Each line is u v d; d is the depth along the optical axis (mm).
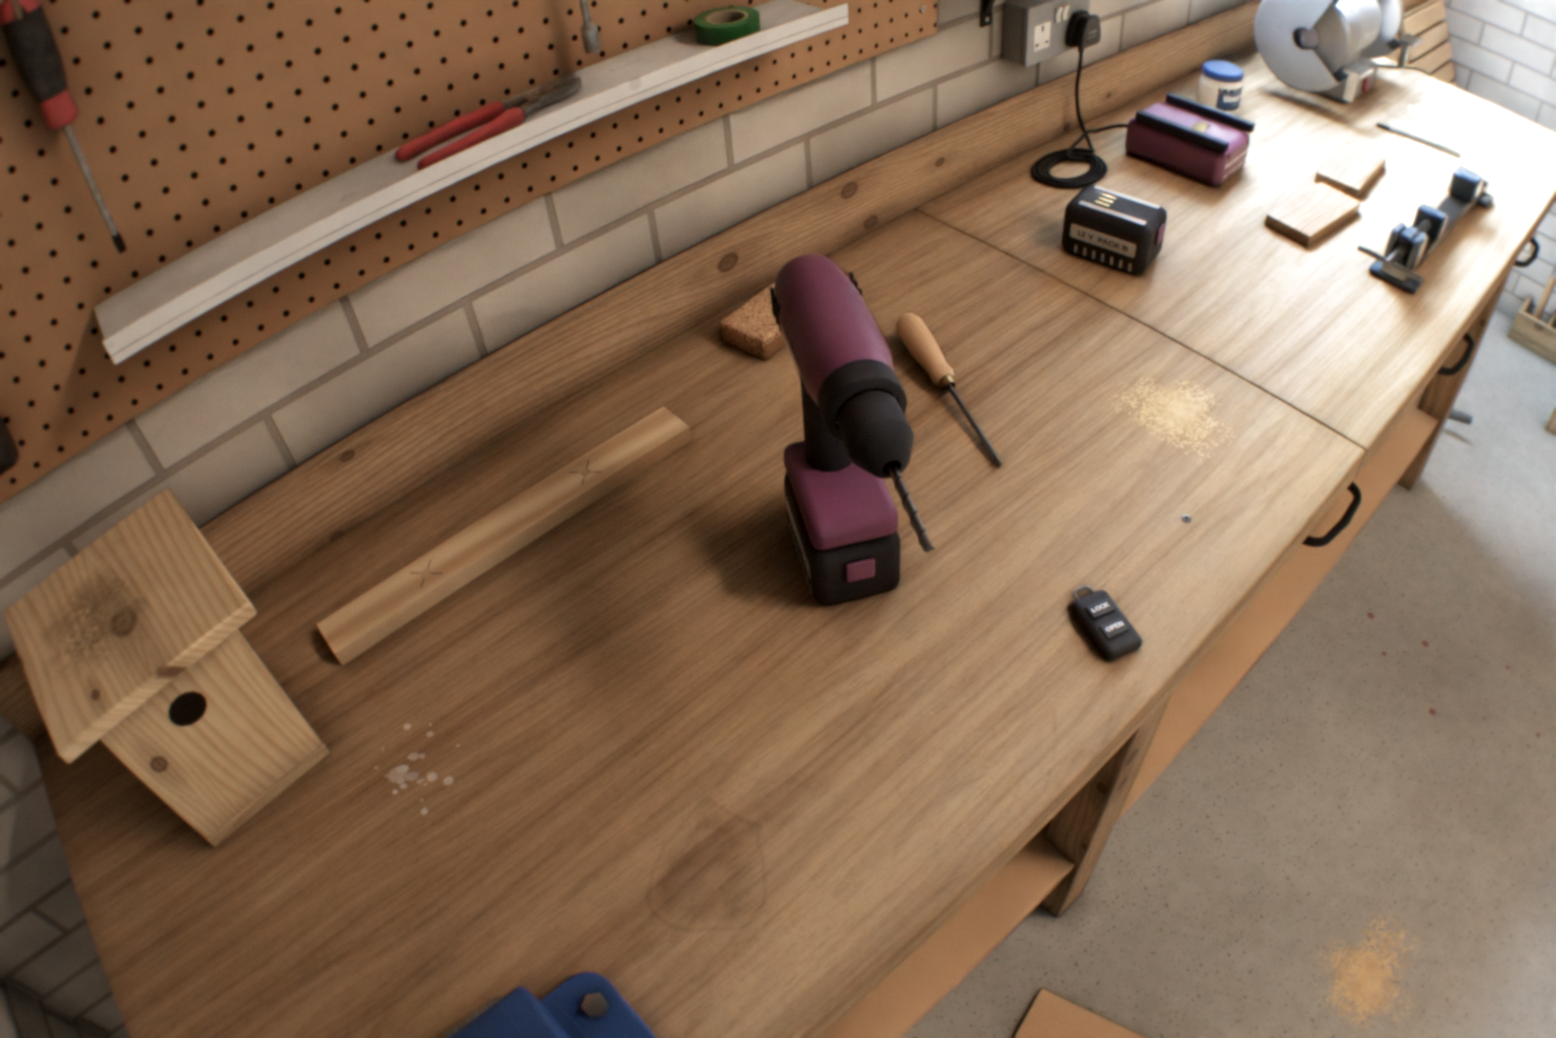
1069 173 1340
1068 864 1355
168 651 576
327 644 844
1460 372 1833
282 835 712
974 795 719
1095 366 1045
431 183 719
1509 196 1308
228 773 686
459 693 803
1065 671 788
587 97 773
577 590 874
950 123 1288
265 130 685
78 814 720
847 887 675
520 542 907
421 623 856
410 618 857
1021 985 1437
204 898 672
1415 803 1572
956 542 888
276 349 816
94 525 761
